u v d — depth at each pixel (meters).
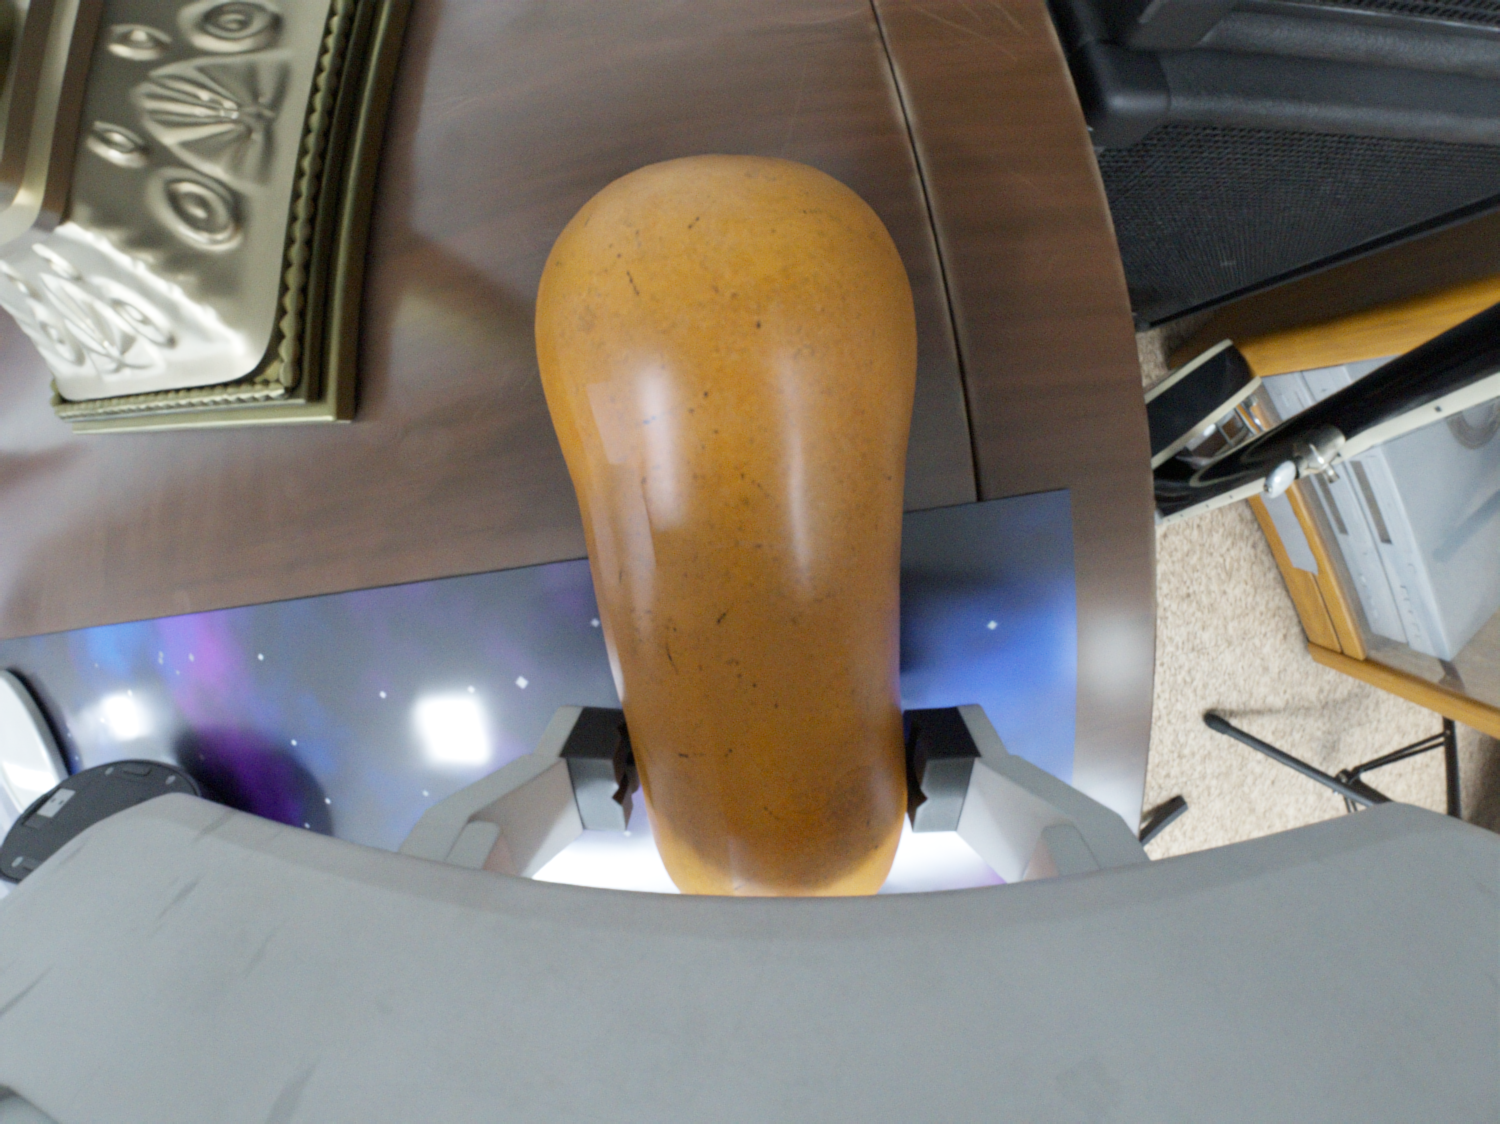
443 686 0.130
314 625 0.133
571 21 0.105
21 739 0.169
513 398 0.119
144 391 0.112
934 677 0.114
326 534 0.130
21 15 0.050
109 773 0.137
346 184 0.107
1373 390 0.127
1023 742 0.114
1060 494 0.106
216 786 0.152
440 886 0.050
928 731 0.087
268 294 0.101
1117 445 0.104
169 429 0.125
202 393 0.109
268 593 0.136
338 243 0.109
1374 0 0.086
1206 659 0.643
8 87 0.053
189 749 0.151
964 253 0.103
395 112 0.113
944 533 0.110
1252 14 0.103
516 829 0.077
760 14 0.100
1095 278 0.100
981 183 0.100
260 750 0.144
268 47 0.088
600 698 0.124
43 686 0.167
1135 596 0.107
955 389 0.107
